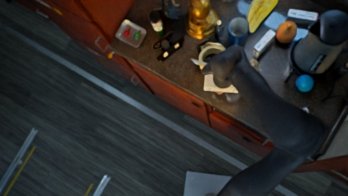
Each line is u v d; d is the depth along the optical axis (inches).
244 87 24.24
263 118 21.34
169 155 78.65
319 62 36.26
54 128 83.52
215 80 33.66
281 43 41.63
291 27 38.33
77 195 80.75
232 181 23.52
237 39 39.14
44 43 86.55
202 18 39.60
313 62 36.70
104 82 83.00
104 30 43.35
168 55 42.98
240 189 22.67
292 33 38.81
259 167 23.15
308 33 34.43
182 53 43.30
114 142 80.91
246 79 24.26
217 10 43.28
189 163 77.77
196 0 37.28
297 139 18.83
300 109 19.33
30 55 86.74
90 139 81.86
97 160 81.01
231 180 23.76
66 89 84.24
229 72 28.02
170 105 79.96
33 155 83.52
